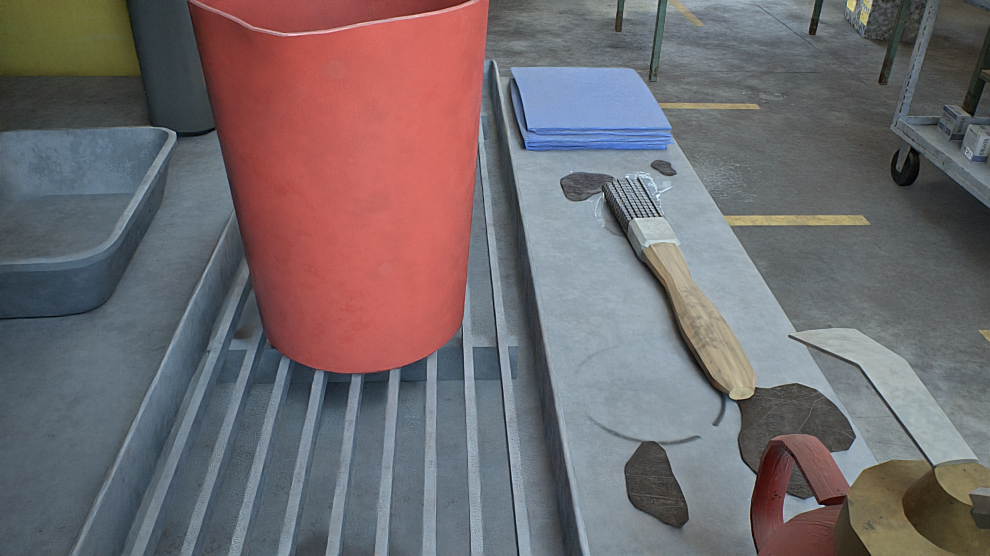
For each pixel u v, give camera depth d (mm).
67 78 758
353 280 310
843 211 2381
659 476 339
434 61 274
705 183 2522
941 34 4173
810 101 3209
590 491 332
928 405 202
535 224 530
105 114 680
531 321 411
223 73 275
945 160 2226
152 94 621
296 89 261
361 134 276
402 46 263
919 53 2354
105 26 793
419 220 306
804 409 377
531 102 672
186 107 625
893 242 2225
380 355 335
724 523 319
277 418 323
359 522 310
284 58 250
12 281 402
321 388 335
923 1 3920
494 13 4274
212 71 281
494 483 329
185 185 567
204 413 331
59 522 311
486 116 630
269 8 340
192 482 325
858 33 4134
